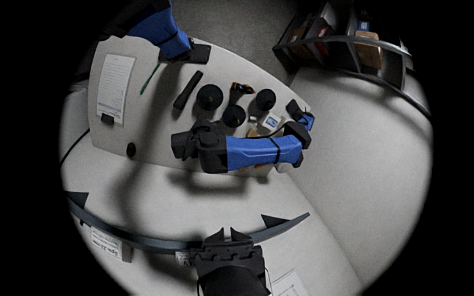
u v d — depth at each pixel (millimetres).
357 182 507
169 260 176
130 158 392
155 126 381
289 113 585
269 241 404
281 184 883
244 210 523
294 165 281
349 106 631
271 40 948
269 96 431
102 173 211
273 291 168
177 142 235
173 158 499
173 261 181
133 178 334
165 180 443
